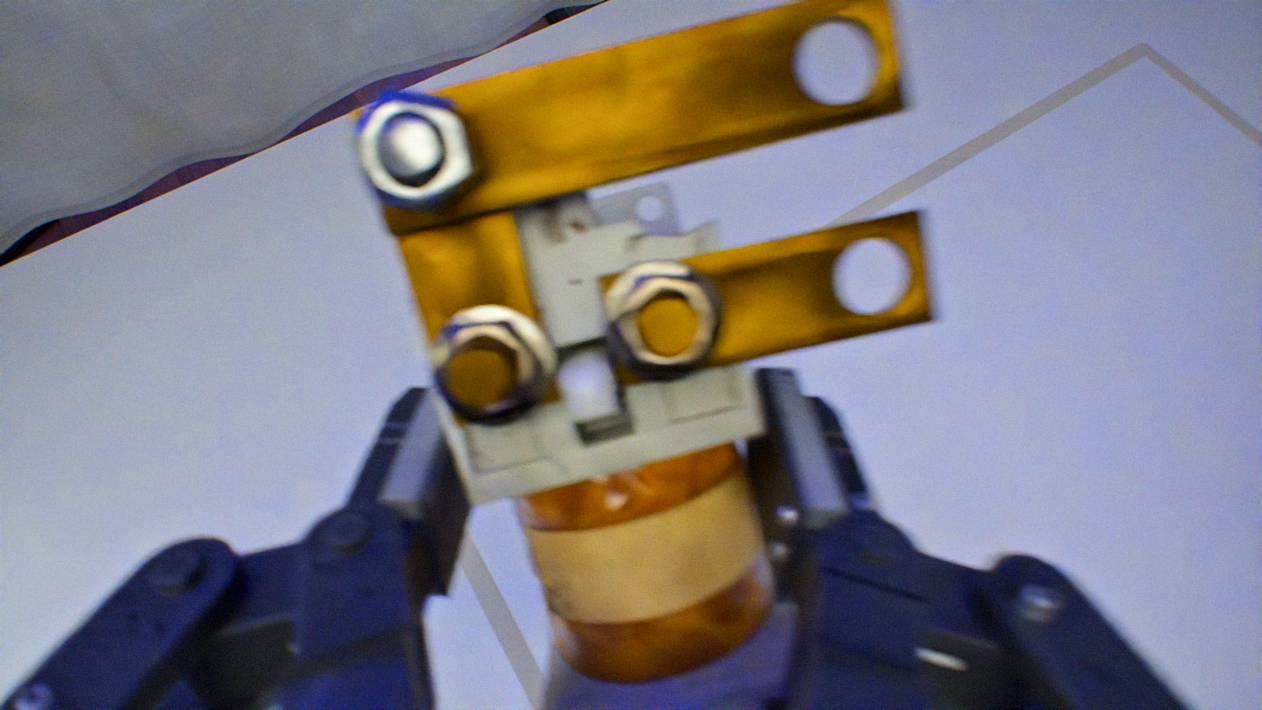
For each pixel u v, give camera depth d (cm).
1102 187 46.8
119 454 39.1
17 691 6.4
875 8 7.9
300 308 43.0
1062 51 52.2
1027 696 8.0
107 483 38.4
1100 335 42.1
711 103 8.0
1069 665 6.9
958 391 40.6
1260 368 41.2
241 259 44.5
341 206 46.2
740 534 11.2
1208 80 51.0
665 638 10.6
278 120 47.6
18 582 36.1
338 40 46.7
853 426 39.7
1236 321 42.5
